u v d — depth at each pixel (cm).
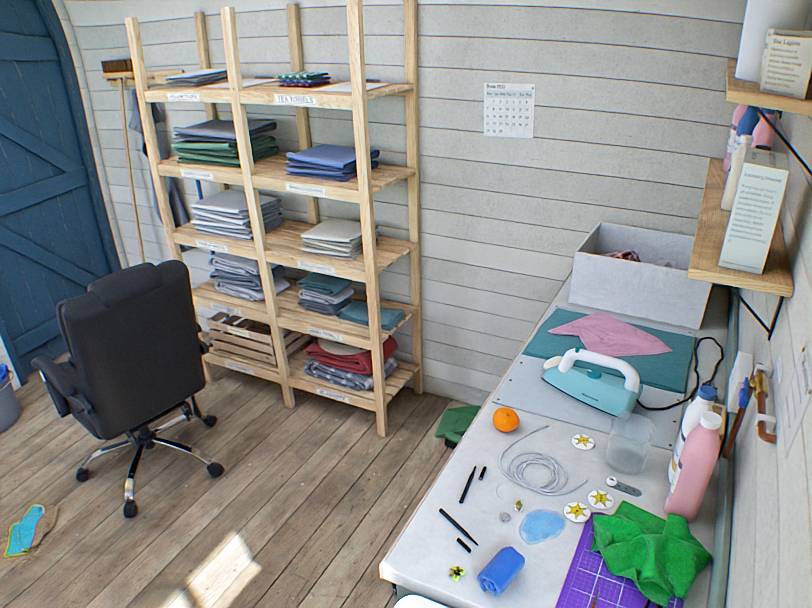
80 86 305.1
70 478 256.0
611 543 115.3
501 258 255.8
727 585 98.8
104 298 186.7
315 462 268.6
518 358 176.6
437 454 273.7
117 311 192.3
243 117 224.5
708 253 118.7
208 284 304.6
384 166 250.4
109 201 347.4
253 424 292.4
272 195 292.9
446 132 237.4
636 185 216.6
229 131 248.8
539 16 200.4
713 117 193.5
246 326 339.1
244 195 282.7
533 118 219.9
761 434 93.0
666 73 192.8
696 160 203.2
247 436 284.4
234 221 260.8
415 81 229.5
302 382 290.1
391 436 284.8
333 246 246.9
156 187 263.3
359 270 238.6
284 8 238.1
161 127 301.4
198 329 242.8
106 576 211.2
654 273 190.2
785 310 110.0
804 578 59.2
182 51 270.7
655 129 203.9
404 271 281.8
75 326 183.3
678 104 196.4
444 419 296.1
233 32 206.7
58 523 232.1
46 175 306.0
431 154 245.1
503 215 245.2
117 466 264.3
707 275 111.2
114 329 194.7
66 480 254.7
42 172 303.1
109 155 329.8
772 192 101.6
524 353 177.9
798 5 100.8
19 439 277.7
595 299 204.4
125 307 194.2
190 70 274.7
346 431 288.0
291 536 231.6
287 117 265.8
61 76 297.6
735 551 100.7
